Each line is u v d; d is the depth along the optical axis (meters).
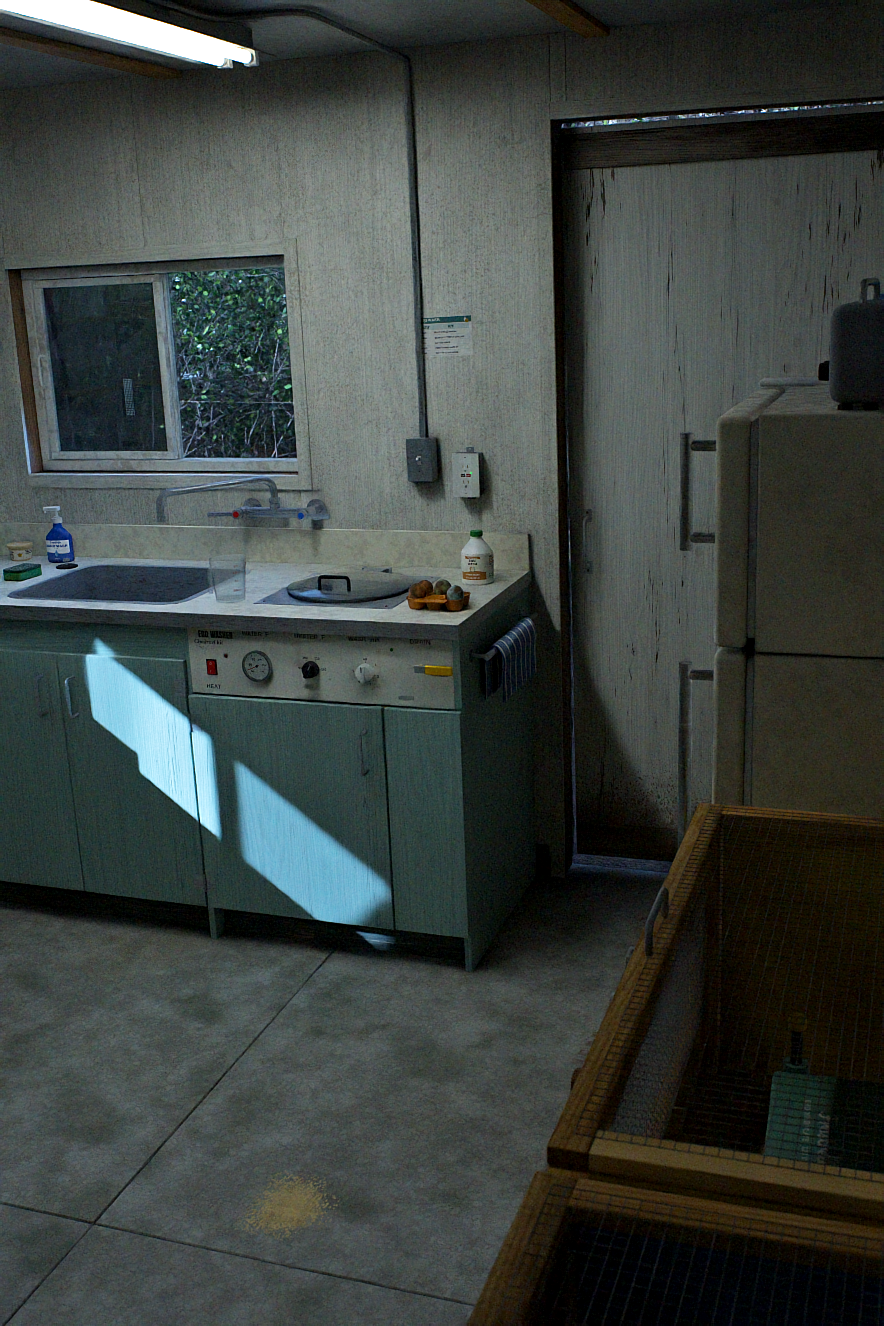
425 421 3.689
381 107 3.499
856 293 3.345
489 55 3.378
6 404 4.101
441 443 3.691
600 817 3.944
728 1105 1.963
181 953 3.556
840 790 2.150
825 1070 2.017
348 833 3.383
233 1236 2.478
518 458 3.633
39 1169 2.689
